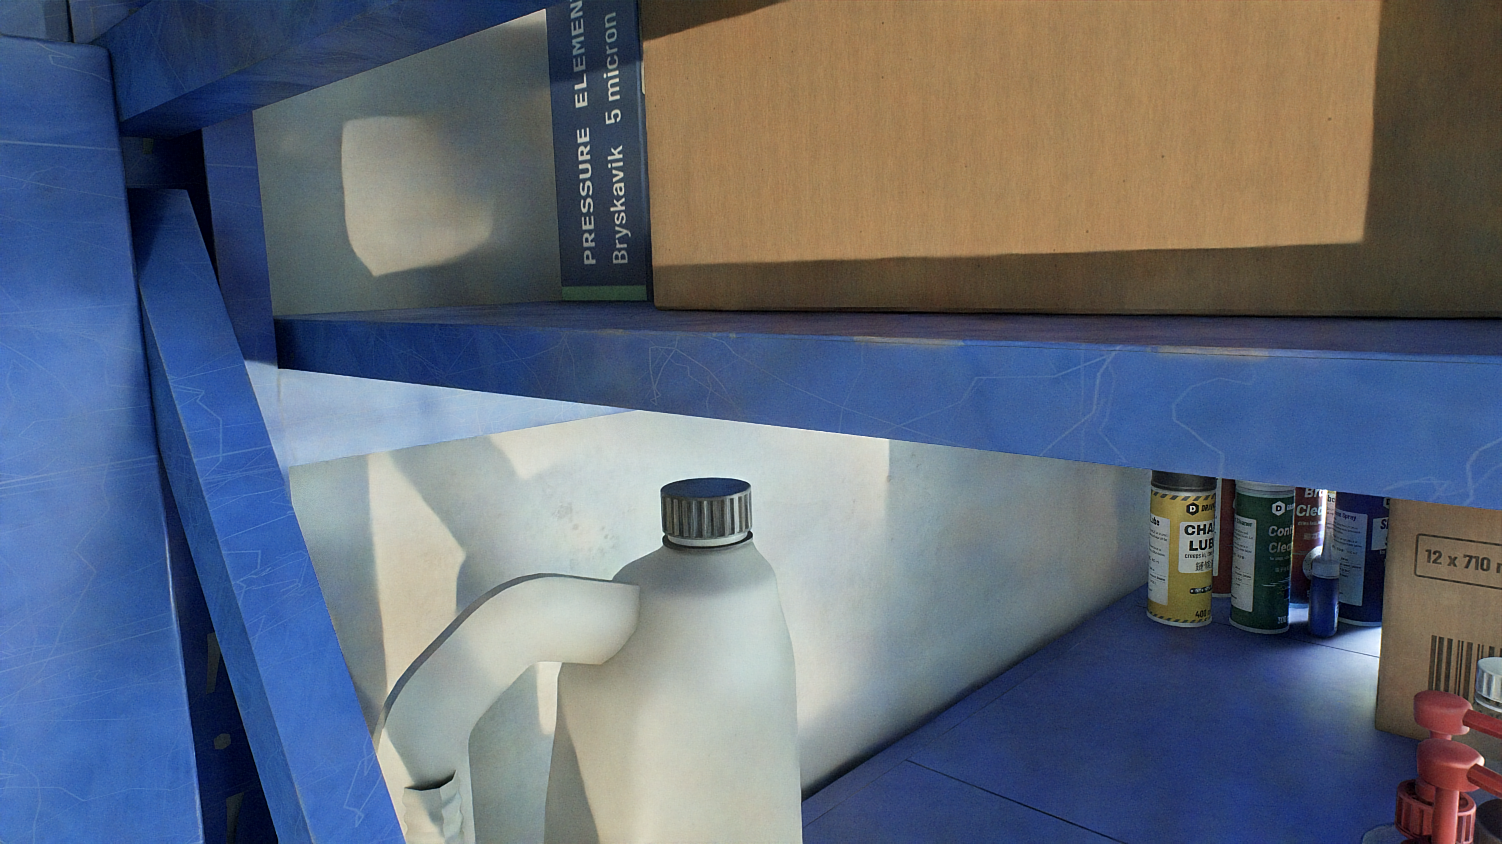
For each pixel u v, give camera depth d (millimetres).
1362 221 191
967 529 911
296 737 284
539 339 263
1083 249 231
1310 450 138
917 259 264
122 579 320
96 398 311
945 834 680
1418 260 186
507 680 401
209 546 303
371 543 487
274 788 290
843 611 779
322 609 305
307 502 462
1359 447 134
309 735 286
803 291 294
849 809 715
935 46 251
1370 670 924
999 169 243
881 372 187
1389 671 796
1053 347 162
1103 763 769
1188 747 790
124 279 314
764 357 207
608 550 598
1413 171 184
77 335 306
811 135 283
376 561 490
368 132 470
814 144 283
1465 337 147
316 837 275
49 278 299
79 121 302
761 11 291
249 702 296
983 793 731
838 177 278
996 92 241
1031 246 240
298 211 449
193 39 259
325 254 459
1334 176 193
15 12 313
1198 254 213
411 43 219
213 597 306
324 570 471
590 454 583
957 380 176
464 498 523
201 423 310
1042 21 230
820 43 277
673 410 229
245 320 370
